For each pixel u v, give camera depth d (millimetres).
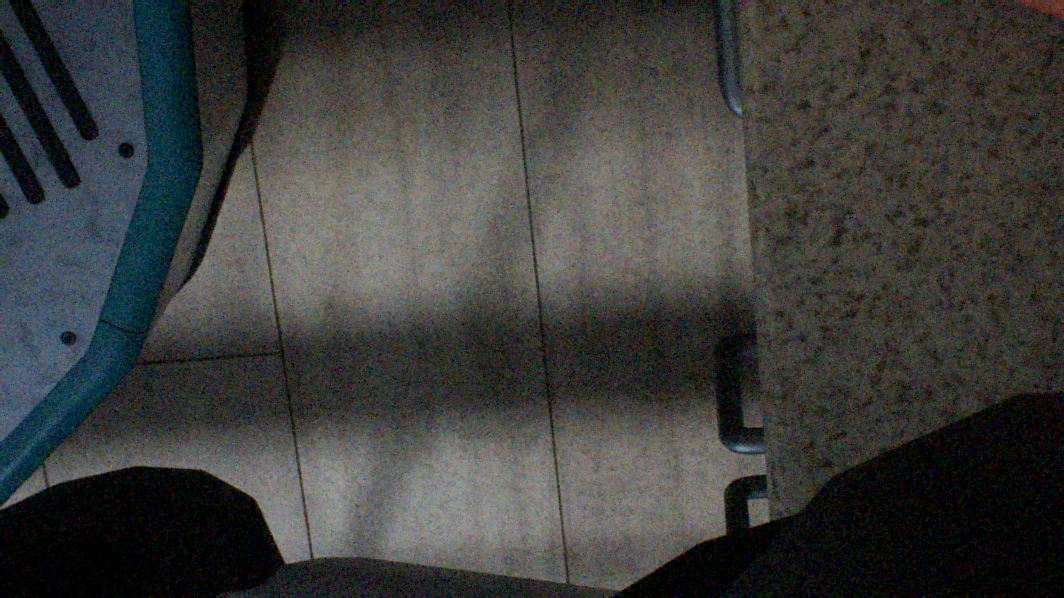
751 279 1438
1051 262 473
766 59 462
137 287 1188
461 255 1445
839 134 466
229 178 1349
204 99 1189
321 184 1434
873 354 483
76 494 100
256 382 1486
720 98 1398
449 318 1461
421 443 1494
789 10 458
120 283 1186
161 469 100
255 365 1481
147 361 1486
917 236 473
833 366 485
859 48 460
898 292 478
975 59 459
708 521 1500
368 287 1457
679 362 1462
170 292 1282
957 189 469
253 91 1321
